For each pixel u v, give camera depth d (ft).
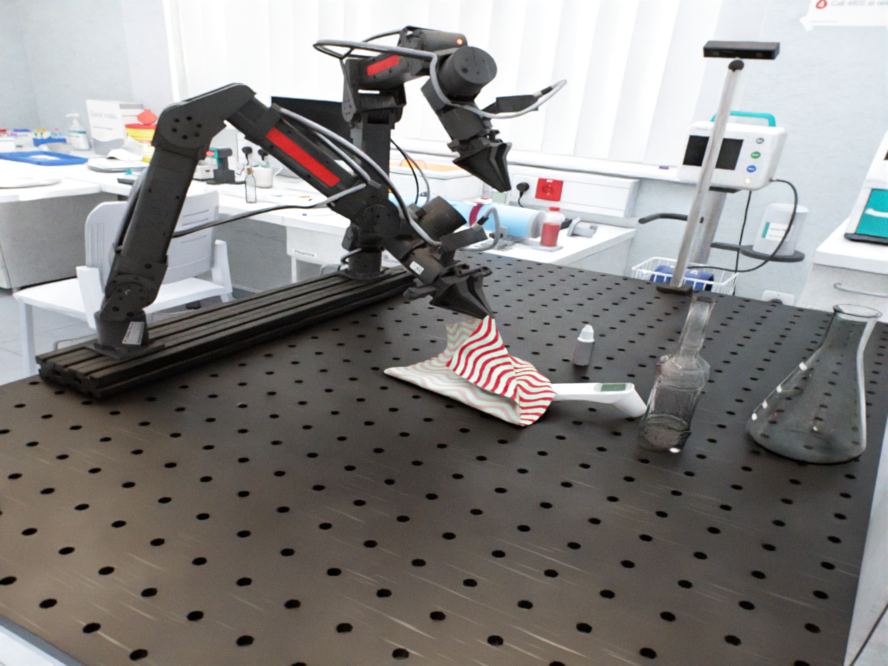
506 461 2.704
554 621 1.922
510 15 7.561
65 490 2.366
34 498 2.315
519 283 5.029
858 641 3.909
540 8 7.354
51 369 3.084
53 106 11.572
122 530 2.185
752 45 4.203
